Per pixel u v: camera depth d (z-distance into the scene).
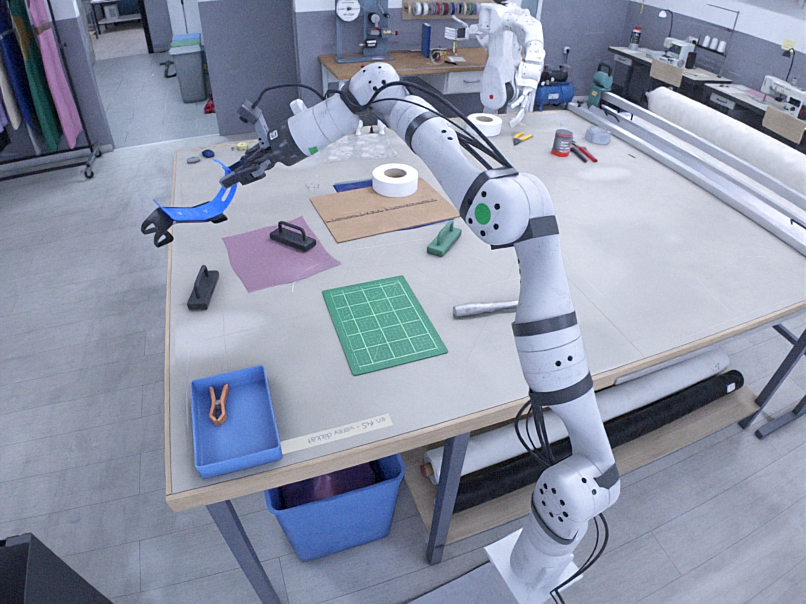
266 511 1.682
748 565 1.496
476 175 0.632
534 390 0.667
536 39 2.102
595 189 1.734
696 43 4.283
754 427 1.972
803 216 1.669
